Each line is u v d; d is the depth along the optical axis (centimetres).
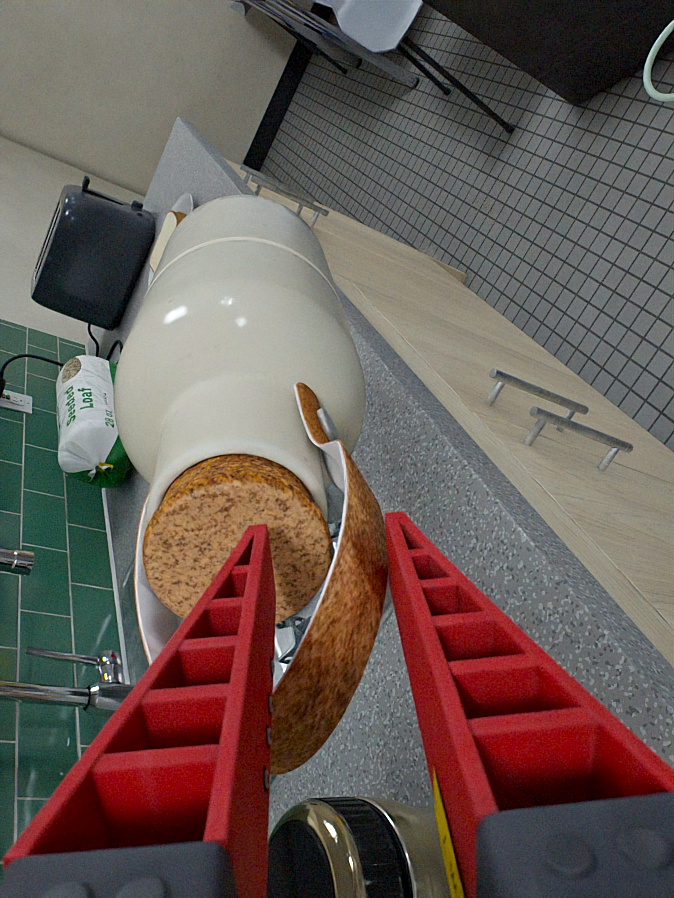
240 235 26.9
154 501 17.4
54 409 157.1
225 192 122.9
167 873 6.8
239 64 363.7
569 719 8.4
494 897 6.5
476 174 224.0
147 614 17.5
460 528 53.7
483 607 11.1
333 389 21.4
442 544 54.9
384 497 62.7
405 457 61.6
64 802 7.8
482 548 51.3
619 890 6.2
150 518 17.7
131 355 21.6
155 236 157.6
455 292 168.6
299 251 27.6
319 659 13.3
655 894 6.1
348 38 253.8
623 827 6.8
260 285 21.9
